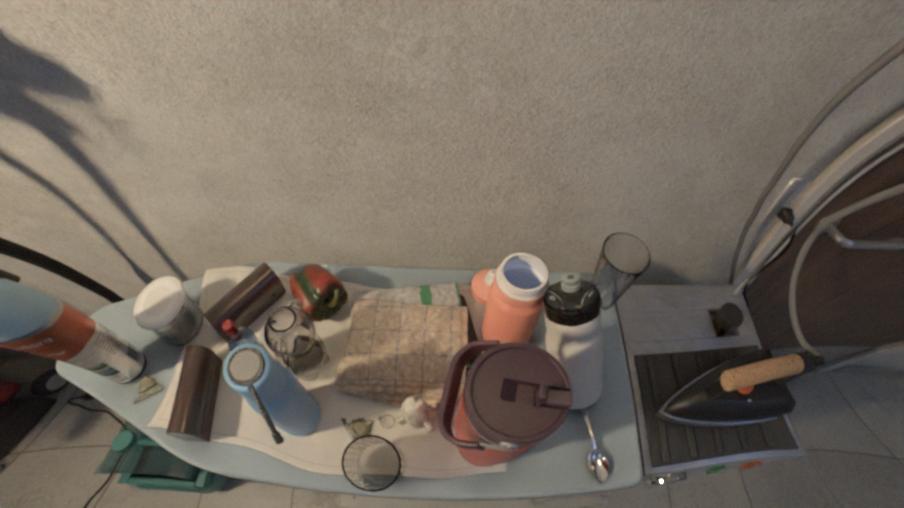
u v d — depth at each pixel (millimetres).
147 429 477
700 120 523
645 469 508
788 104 484
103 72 448
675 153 575
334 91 502
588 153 584
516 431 306
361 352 552
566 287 464
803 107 486
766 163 576
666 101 503
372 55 463
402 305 601
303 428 478
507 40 449
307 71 476
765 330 1111
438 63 475
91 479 1128
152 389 510
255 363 370
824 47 419
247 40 432
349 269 680
